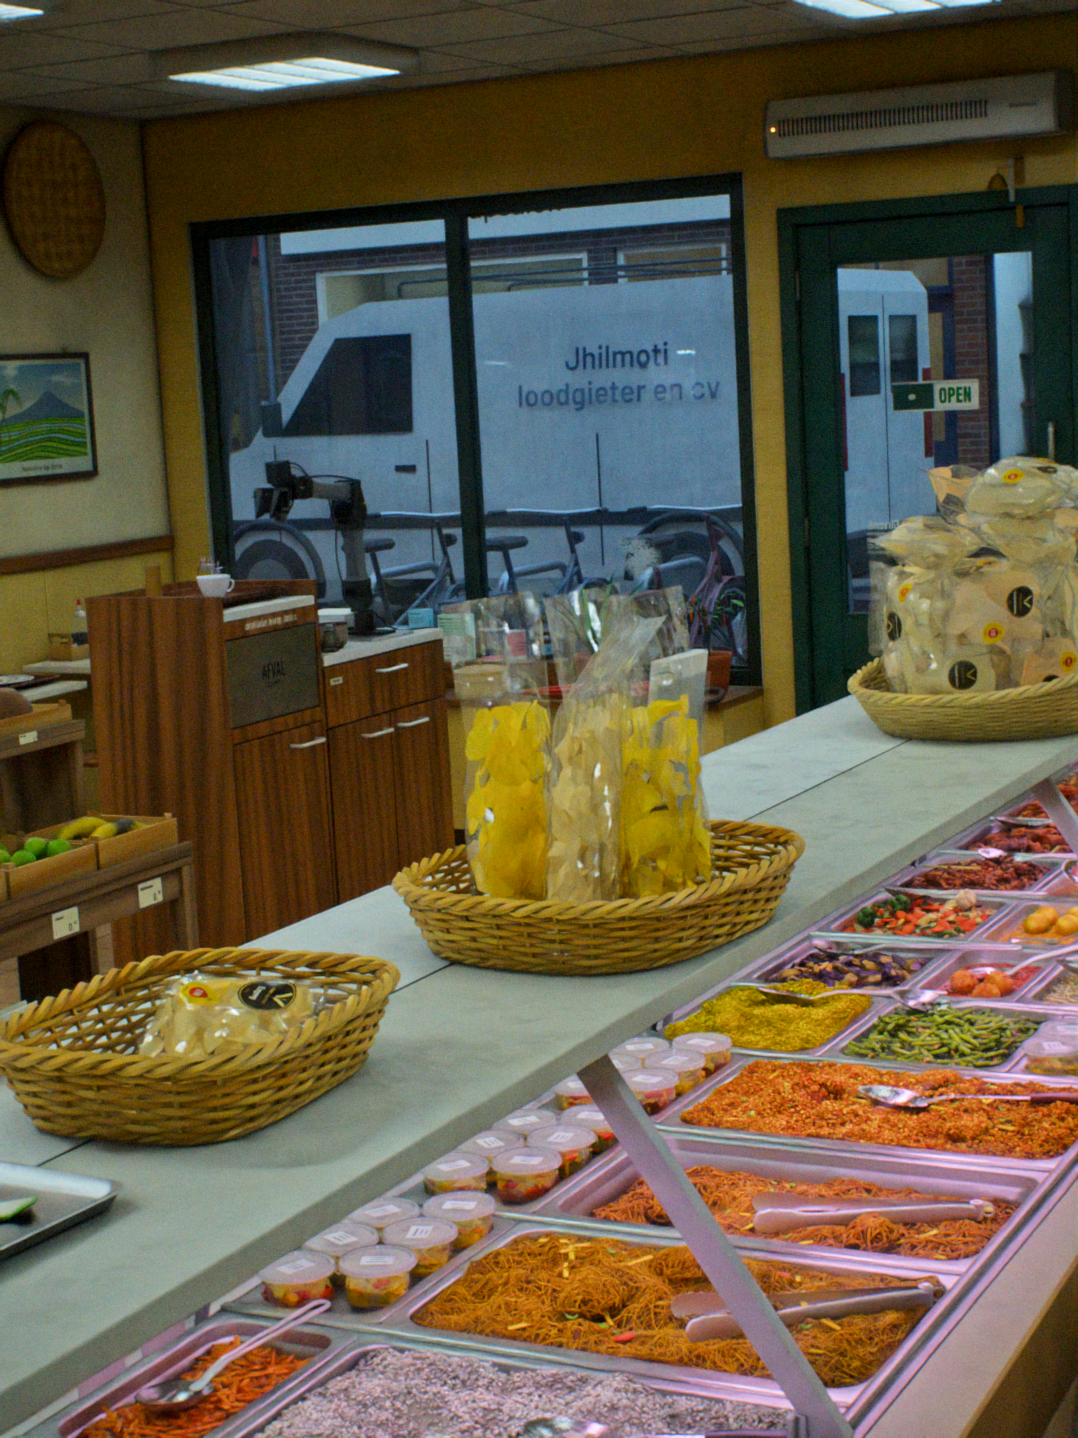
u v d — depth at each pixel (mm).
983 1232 2727
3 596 8744
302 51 7309
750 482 8505
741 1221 2802
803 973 3803
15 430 8769
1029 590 3124
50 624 8983
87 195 9115
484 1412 2220
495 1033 1874
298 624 6838
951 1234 2740
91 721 9211
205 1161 1600
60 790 5572
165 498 9610
